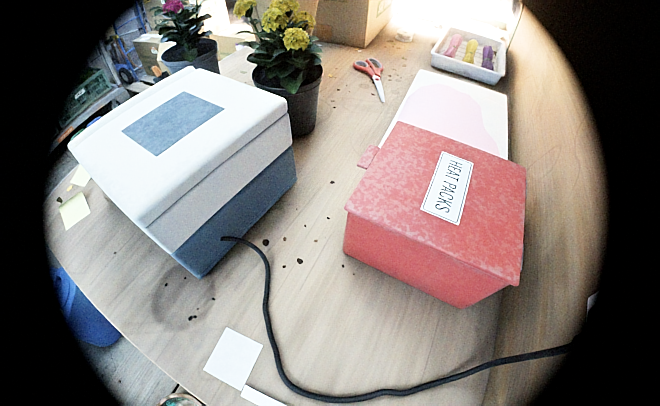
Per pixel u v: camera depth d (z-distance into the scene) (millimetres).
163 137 236
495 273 202
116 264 312
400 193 251
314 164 422
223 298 292
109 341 970
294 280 306
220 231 286
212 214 261
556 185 259
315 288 301
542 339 187
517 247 216
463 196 249
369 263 309
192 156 221
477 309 285
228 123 248
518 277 199
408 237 225
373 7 642
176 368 245
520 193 253
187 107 266
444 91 538
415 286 294
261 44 330
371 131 474
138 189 198
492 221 232
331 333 272
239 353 257
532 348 195
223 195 262
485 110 501
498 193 253
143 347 255
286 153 328
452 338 267
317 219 358
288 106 393
